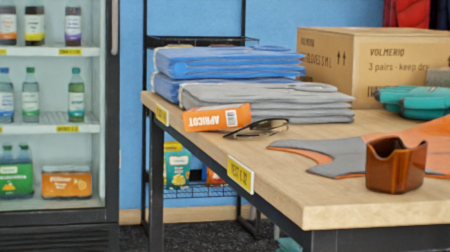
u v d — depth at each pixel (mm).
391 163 1156
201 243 3688
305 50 2301
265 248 3638
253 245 3677
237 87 1905
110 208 3274
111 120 3225
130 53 3852
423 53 2068
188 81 2042
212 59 2063
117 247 3303
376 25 4129
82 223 3274
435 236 1176
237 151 1464
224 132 1660
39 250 3229
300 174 1289
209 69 2036
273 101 1772
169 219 3998
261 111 1762
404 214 1130
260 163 1366
